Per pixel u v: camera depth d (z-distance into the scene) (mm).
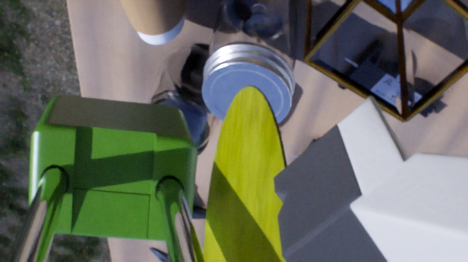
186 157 125
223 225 102
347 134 59
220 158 108
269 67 410
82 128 121
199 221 800
